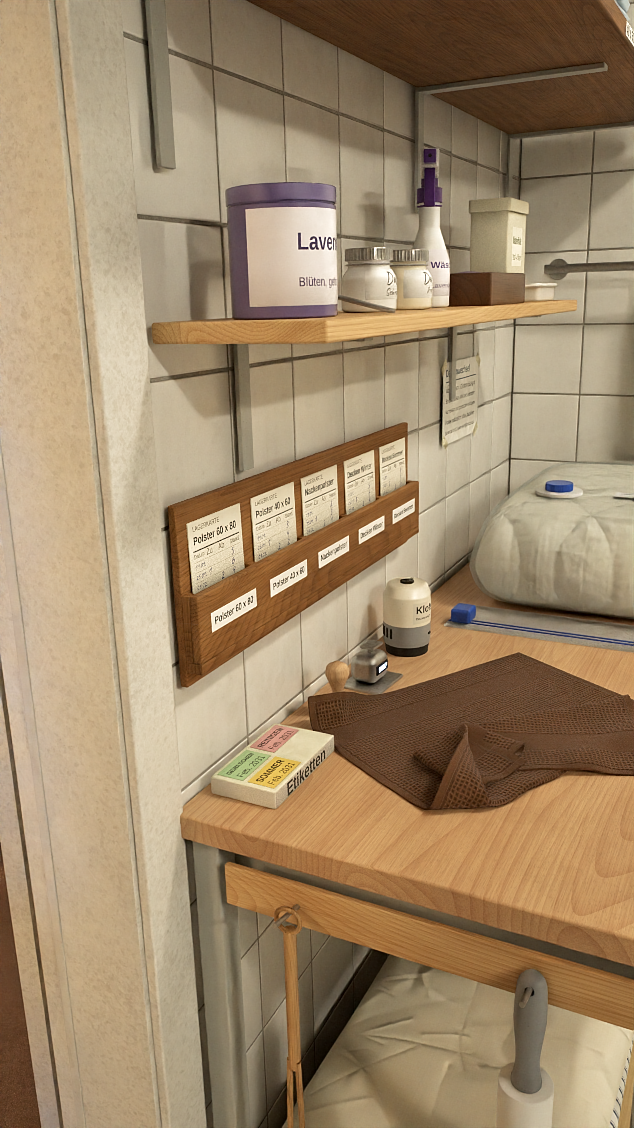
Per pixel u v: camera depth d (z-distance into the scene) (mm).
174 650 982
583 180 1903
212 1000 1075
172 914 1008
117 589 868
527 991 825
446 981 1448
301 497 1170
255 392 1075
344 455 1275
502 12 1023
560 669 1354
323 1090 1273
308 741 1110
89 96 759
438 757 1073
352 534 1279
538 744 1116
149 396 873
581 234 1932
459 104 1519
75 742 943
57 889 1020
